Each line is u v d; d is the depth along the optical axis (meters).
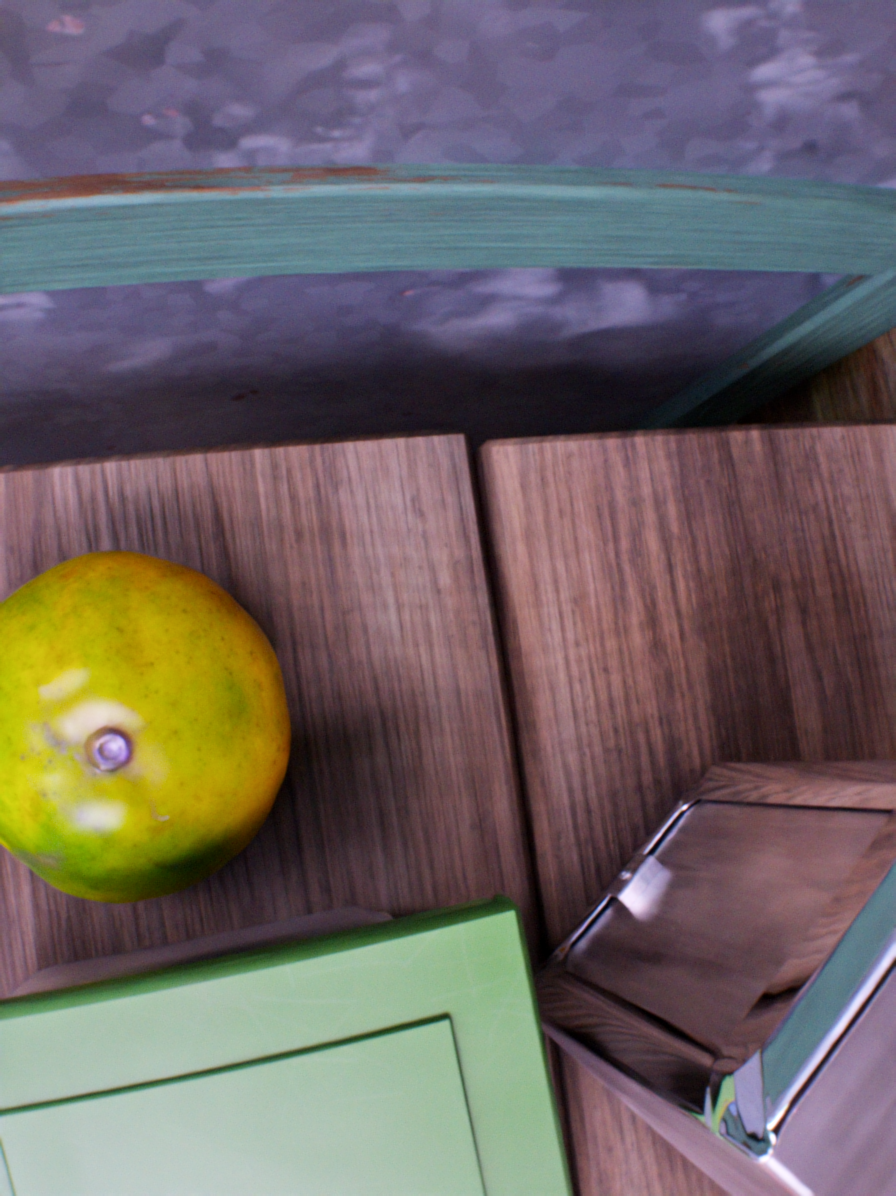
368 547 0.295
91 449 0.461
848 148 0.272
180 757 0.215
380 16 0.197
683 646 0.315
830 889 0.205
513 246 0.299
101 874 0.216
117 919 0.265
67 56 0.191
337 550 0.292
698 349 0.442
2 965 0.256
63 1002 0.178
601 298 0.371
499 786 0.295
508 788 0.295
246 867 0.275
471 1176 0.189
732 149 0.269
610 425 0.554
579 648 0.306
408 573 0.296
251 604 0.285
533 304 0.369
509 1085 0.195
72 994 0.182
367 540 0.295
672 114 0.248
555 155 0.264
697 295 0.378
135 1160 0.175
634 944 0.254
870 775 0.222
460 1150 0.189
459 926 0.197
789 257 0.329
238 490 0.288
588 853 0.299
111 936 0.264
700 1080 0.185
